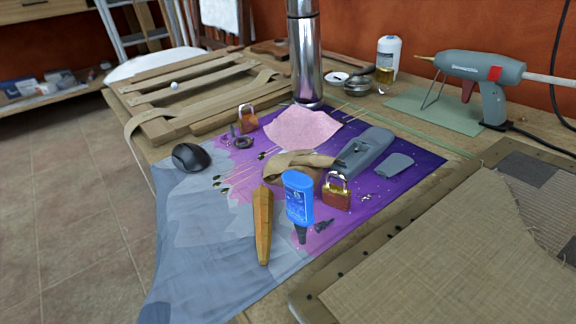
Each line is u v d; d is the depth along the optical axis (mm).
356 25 925
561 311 253
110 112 2308
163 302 345
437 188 381
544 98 623
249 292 348
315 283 294
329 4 976
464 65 548
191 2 1800
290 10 575
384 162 501
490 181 372
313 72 636
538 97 630
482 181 375
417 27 774
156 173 548
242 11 1119
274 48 1032
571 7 536
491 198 351
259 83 828
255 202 427
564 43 563
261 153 561
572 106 592
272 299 341
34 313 1048
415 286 281
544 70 603
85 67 2600
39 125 2236
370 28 889
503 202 344
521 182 377
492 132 558
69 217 1417
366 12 877
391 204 439
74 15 2412
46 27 2344
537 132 546
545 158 408
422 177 476
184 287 359
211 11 1343
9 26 2224
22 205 1518
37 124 2252
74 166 1758
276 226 423
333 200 432
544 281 273
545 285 271
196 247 404
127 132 678
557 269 281
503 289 271
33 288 1128
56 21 2364
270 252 389
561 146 509
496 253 298
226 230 426
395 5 796
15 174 1746
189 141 630
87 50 2558
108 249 1243
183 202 478
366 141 523
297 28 585
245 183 503
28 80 2155
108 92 892
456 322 253
